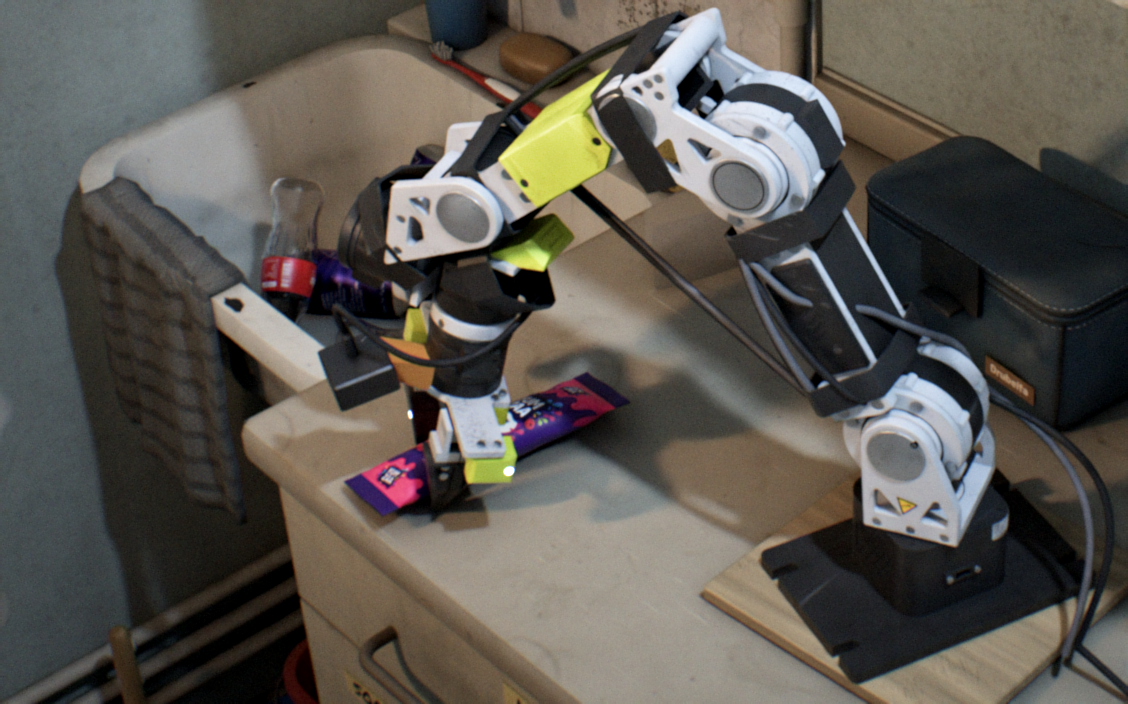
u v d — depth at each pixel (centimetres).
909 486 136.6
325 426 160.8
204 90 220.1
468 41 223.6
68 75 208.1
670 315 172.2
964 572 140.4
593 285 175.7
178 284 191.6
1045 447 157.8
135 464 229.5
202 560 240.7
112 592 232.9
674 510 152.7
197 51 217.9
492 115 143.7
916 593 139.2
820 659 138.5
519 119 144.7
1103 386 159.1
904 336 137.1
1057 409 157.5
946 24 181.9
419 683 159.6
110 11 209.1
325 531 161.9
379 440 159.4
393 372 145.7
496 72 220.2
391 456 157.9
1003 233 160.8
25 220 209.9
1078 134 175.2
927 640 138.5
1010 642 139.3
